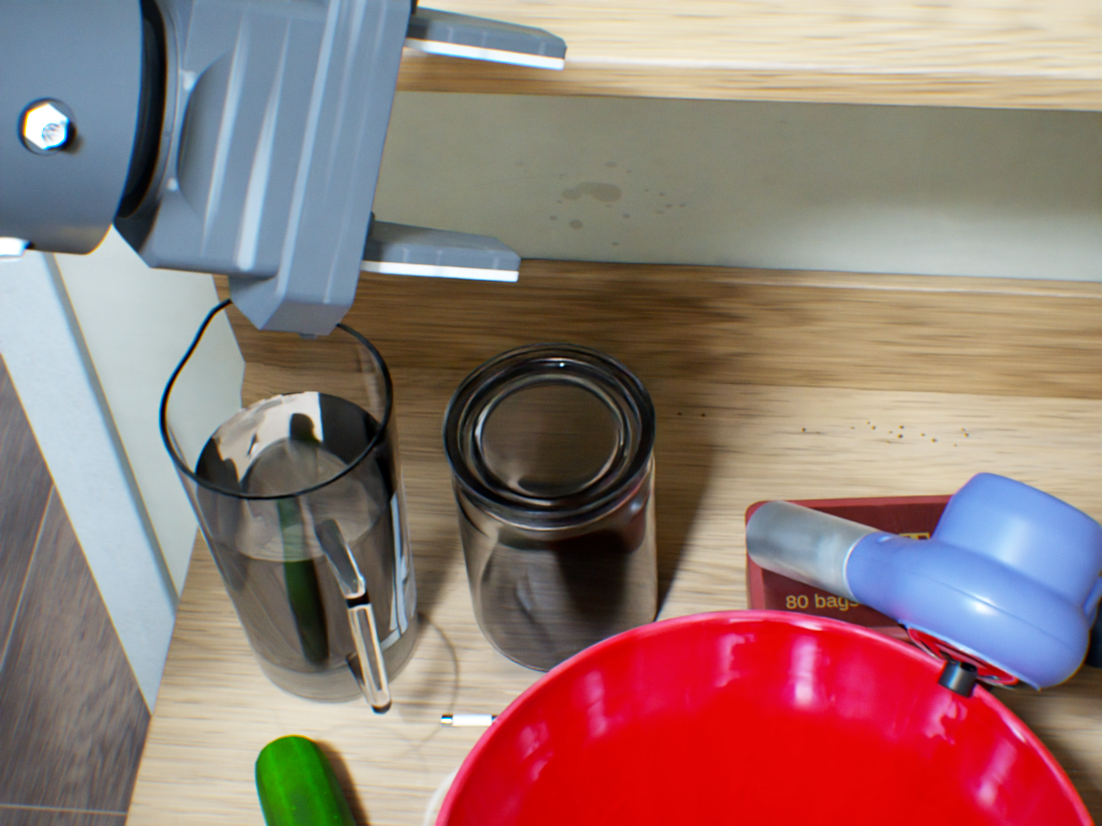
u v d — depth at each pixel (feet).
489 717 3.659
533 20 2.554
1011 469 3.926
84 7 1.909
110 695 7.108
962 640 3.011
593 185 3.738
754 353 3.997
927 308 3.846
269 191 2.064
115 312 4.159
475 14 2.566
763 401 4.050
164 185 2.006
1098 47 2.473
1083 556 3.038
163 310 4.139
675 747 3.339
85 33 1.901
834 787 3.357
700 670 3.268
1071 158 3.569
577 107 3.592
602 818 3.335
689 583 3.821
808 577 3.382
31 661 7.203
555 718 3.185
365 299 3.987
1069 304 3.798
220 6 1.981
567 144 3.664
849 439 3.987
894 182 3.656
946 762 3.226
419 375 4.135
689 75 2.514
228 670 3.770
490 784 3.108
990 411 4.006
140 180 2.026
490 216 3.829
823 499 3.667
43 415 4.388
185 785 3.641
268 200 2.067
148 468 4.574
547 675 3.139
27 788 6.921
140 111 1.964
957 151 3.583
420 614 3.815
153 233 2.035
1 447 7.744
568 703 3.189
